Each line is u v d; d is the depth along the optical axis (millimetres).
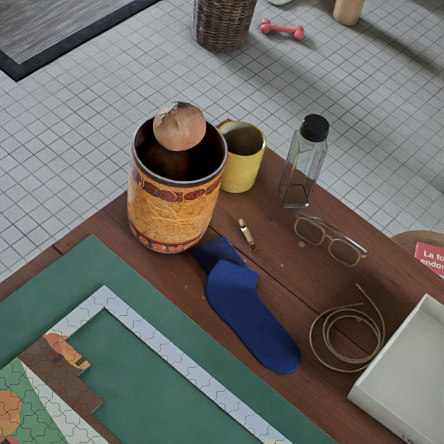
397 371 1235
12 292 1228
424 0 3072
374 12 2972
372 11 2974
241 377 1195
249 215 1381
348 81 2715
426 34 2940
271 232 1366
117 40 2679
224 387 1178
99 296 1240
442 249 1727
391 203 2415
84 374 1162
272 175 1442
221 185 1398
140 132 1208
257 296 1284
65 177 2303
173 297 1264
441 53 2886
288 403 1180
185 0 2855
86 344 1191
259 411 1166
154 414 1140
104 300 1237
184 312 1251
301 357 1232
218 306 1263
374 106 2659
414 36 2921
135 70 2603
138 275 1276
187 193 1173
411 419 1189
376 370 1231
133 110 2495
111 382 1160
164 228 1238
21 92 2478
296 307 1285
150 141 1257
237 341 1234
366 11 2969
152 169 1219
